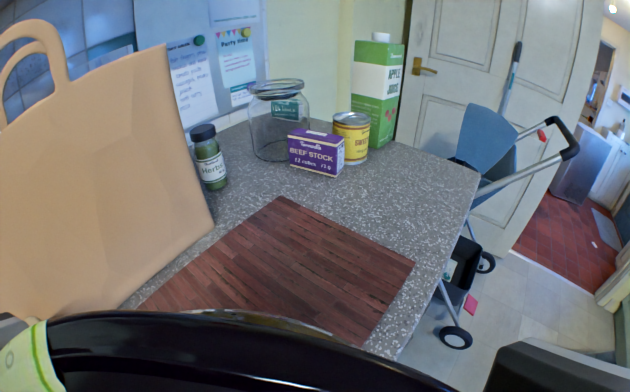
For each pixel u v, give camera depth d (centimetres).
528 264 143.4
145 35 28.2
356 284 26.1
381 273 27.2
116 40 24.2
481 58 86.1
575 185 189.3
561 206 198.2
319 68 75.9
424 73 105.4
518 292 127.6
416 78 109.2
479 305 122.7
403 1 82.4
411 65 105.8
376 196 37.8
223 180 38.1
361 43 36.6
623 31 77.6
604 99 154.3
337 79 86.1
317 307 24.0
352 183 40.1
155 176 21.3
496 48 78.7
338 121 39.4
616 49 102.3
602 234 169.3
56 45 6.1
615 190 183.7
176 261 27.5
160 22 28.9
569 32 51.9
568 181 190.7
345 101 90.5
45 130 9.1
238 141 51.7
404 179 41.6
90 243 16.8
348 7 64.1
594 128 184.6
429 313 120.4
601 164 160.2
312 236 30.9
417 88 112.5
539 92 80.3
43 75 14.5
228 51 46.0
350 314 23.6
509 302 123.0
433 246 30.8
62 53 7.1
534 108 85.8
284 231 31.4
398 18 86.9
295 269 27.3
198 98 46.8
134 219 20.9
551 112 81.5
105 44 22.7
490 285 132.1
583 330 102.4
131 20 24.0
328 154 38.2
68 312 15.3
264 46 53.9
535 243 158.2
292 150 40.5
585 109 291.3
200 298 23.8
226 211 34.4
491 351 102.9
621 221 172.7
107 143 15.2
